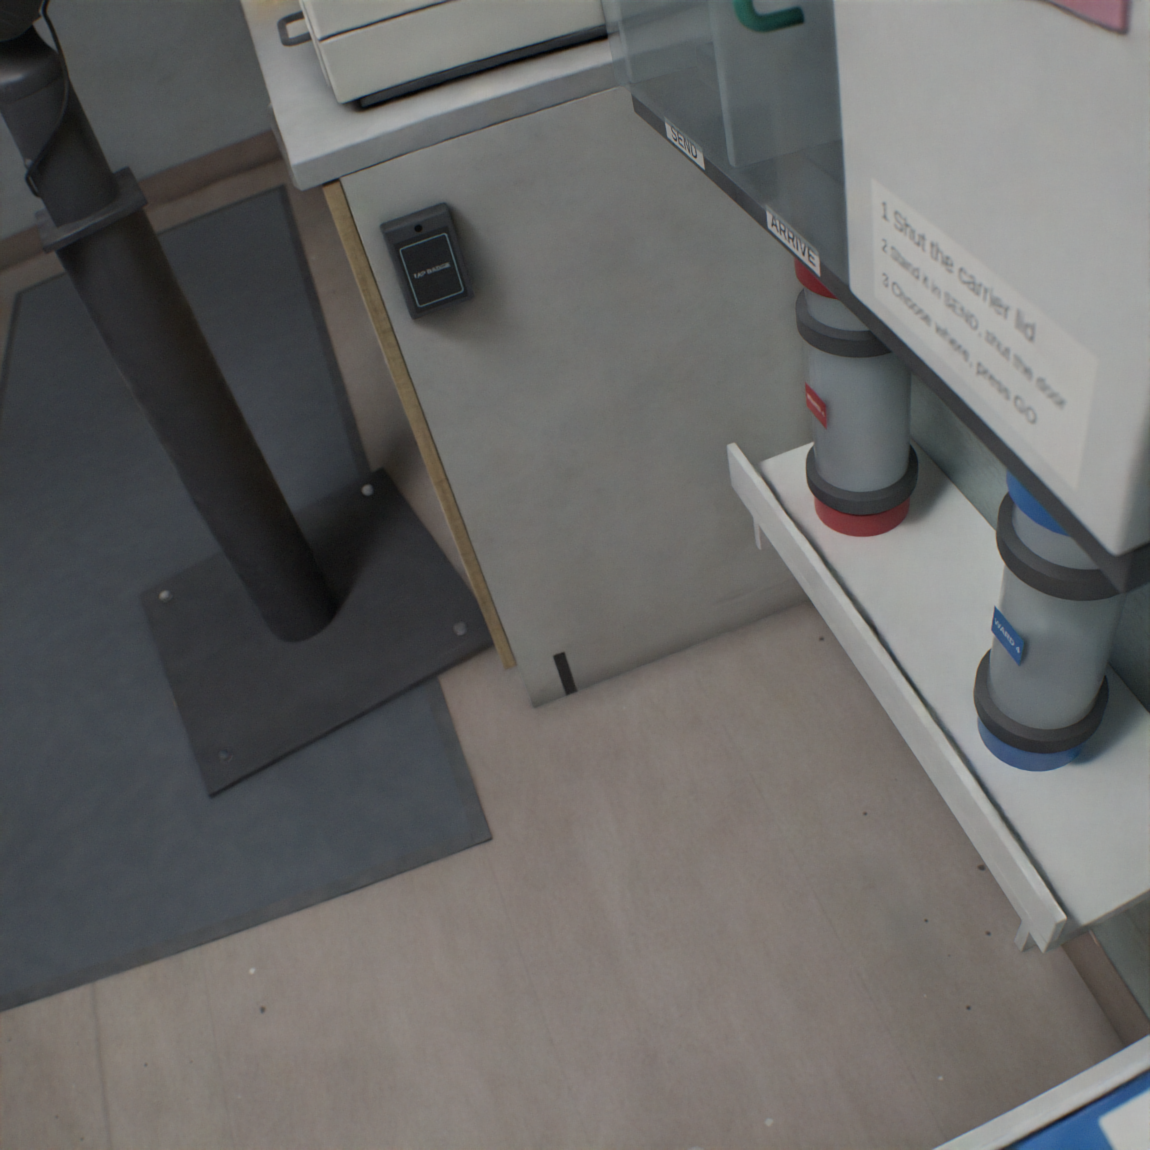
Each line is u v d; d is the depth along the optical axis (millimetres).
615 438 1326
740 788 1468
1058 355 410
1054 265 388
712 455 1397
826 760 1471
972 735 901
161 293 1321
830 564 1060
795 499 1129
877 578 1037
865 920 1304
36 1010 1408
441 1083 1259
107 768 1688
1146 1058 440
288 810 1573
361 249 1055
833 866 1363
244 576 1673
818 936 1303
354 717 1659
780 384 1352
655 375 1280
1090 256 364
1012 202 398
